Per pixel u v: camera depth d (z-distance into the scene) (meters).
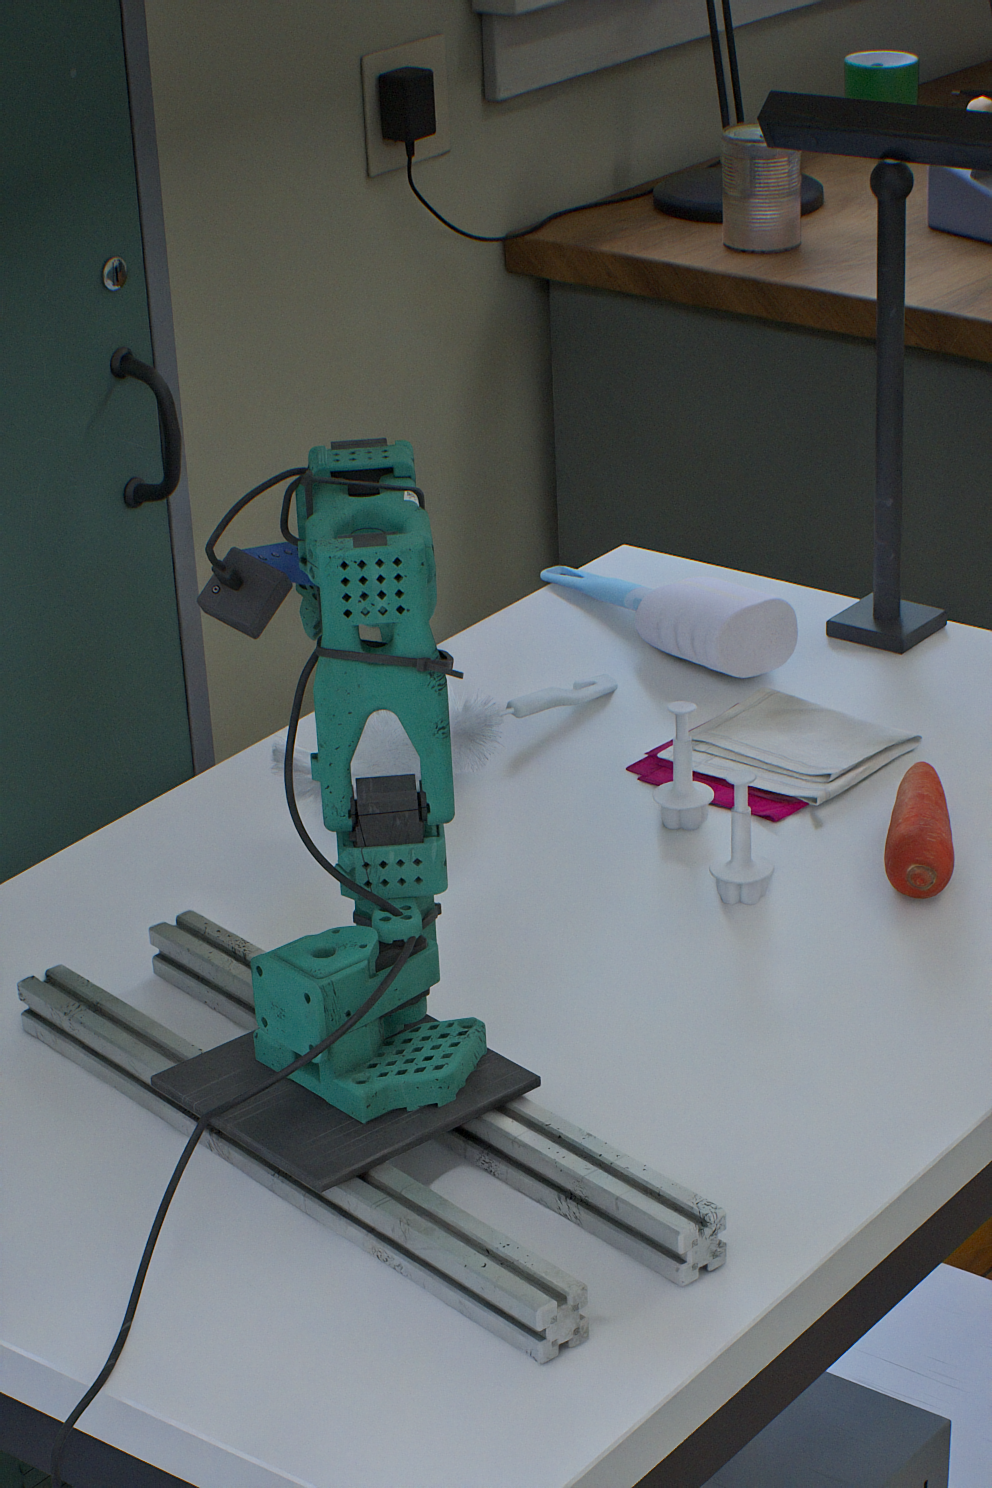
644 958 1.643
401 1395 1.322
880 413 1.923
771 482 2.878
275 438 2.743
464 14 2.757
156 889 1.738
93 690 2.010
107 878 1.753
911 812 1.690
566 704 1.906
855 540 2.847
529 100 2.871
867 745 1.837
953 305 2.644
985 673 1.947
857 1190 1.442
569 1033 1.579
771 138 1.863
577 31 2.866
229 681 2.800
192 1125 1.498
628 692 1.943
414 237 2.804
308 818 1.807
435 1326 1.364
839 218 2.902
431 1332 1.360
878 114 1.821
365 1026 1.446
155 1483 1.361
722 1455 1.394
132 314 1.926
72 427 1.917
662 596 1.967
